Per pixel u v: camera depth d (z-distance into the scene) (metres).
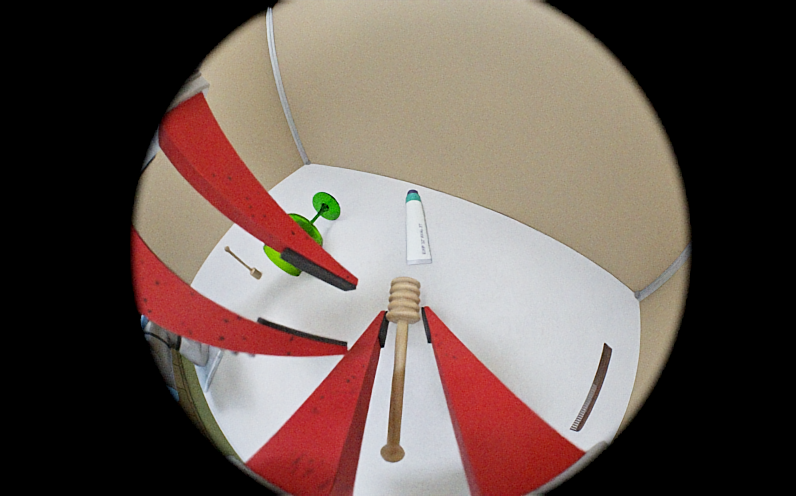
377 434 0.115
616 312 0.148
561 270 0.233
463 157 0.286
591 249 0.221
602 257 0.206
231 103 0.172
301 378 0.157
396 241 0.298
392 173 0.422
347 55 0.180
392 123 0.301
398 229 0.315
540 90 0.114
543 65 0.077
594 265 0.225
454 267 0.259
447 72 0.167
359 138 0.379
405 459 0.089
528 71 0.101
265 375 0.147
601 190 0.145
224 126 0.204
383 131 0.329
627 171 0.082
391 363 0.179
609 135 0.079
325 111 0.345
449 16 0.068
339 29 0.113
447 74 0.170
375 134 0.346
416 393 0.153
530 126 0.170
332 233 0.321
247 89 0.189
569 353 0.144
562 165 0.177
